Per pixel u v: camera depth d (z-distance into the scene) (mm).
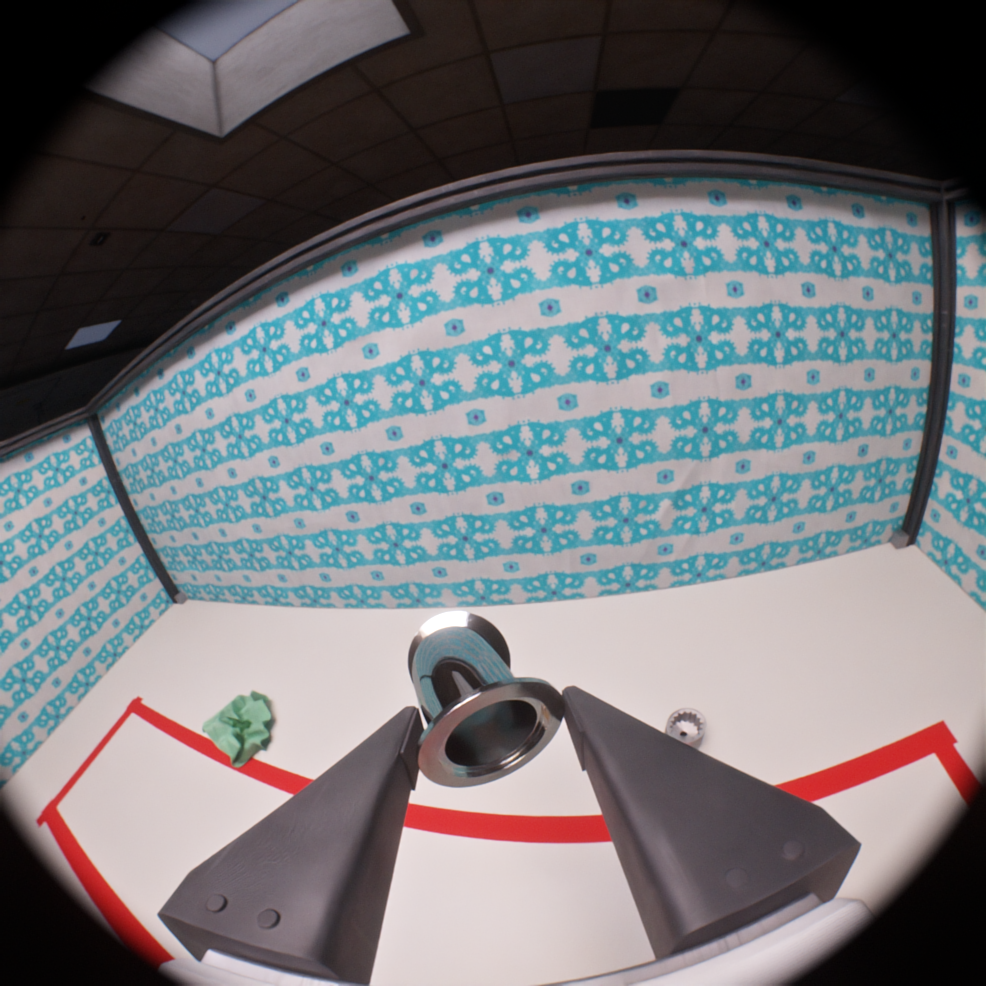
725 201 323
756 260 349
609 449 506
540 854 269
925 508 388
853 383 377
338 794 75
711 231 348
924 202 206
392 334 484
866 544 476
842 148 1445
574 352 457
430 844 296
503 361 478
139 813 288
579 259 402
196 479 673
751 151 1969
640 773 71
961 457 293
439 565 645
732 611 496
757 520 506
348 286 461
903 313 301
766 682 367
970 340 232
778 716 318
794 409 422
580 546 581
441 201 369
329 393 538
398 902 231
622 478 520
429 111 1488
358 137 1584
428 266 435
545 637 566
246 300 485
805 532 496
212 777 375
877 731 228
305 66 872
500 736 129
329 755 422
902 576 385
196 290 3035
